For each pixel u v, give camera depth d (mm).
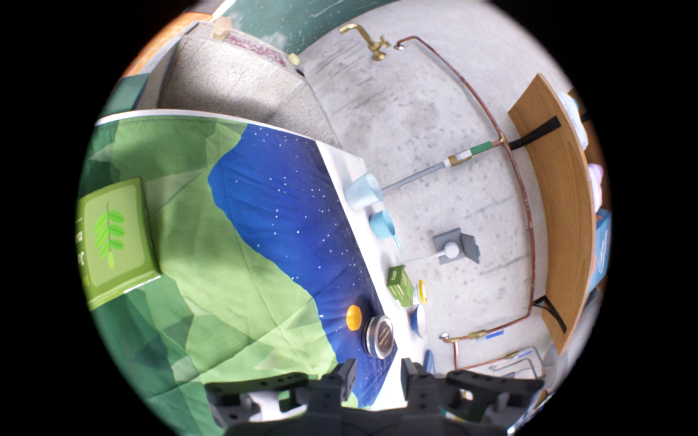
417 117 386
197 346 59
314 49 473
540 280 246
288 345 117
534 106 108
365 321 223
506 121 245
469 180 356
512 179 283
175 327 53
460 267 407
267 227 150
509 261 319
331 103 505
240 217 128
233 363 74
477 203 356
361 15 309
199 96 283
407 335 340
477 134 311
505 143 250
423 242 455
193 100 279
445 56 265
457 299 420
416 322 360
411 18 232
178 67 119
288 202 184
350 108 477
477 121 299
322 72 489
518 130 225
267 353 100
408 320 373
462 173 363
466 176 358
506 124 249
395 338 285
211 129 114
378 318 215
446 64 262
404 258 493
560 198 140
